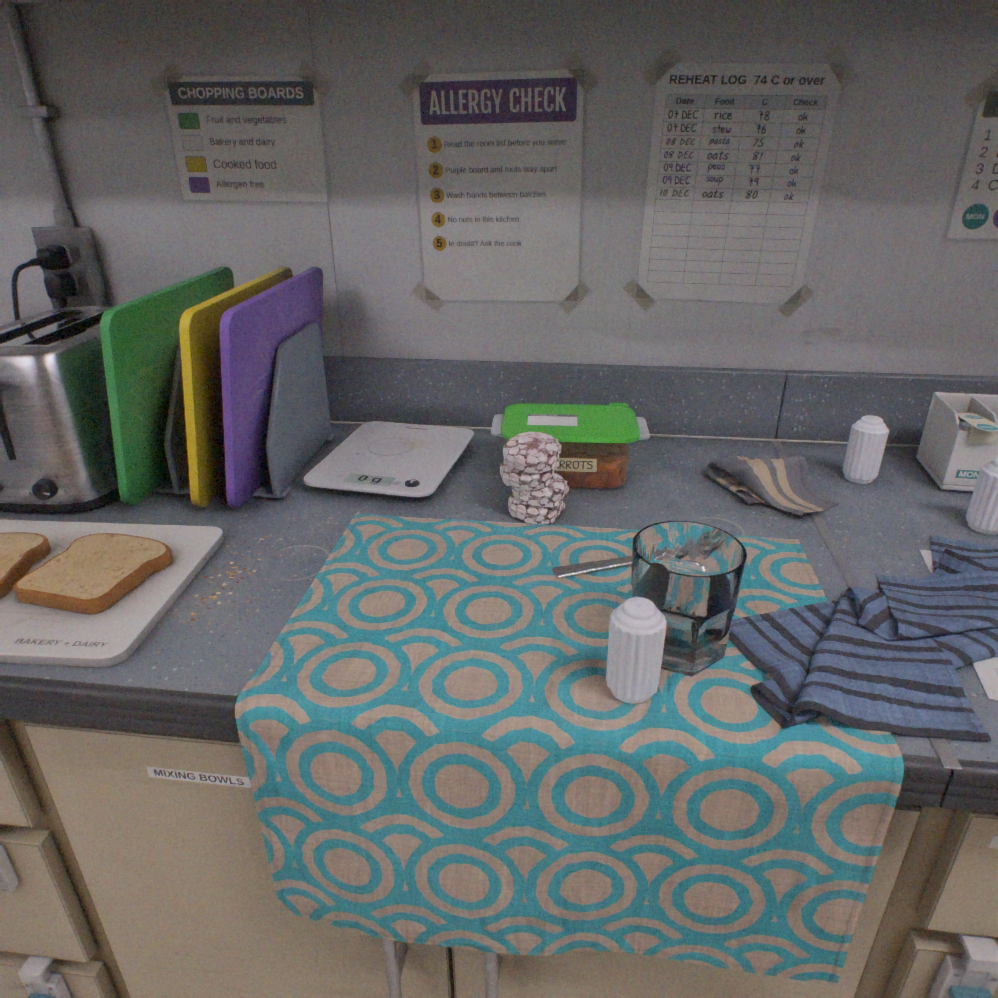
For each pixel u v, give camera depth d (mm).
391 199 1003
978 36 841
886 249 951
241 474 846
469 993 763
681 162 935
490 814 583
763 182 933
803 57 871
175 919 772
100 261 1095
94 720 608
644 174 949
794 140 908
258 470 897
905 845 593
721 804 553
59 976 847
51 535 804
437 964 747
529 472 806
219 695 590
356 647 643
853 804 535
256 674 610
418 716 564
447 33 907
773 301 996
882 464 983
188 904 757
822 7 847
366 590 722
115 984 882
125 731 655
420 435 1039
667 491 915
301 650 639
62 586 686
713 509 871
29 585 688
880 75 869
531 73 913
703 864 584
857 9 844
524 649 637
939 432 927
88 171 1038
